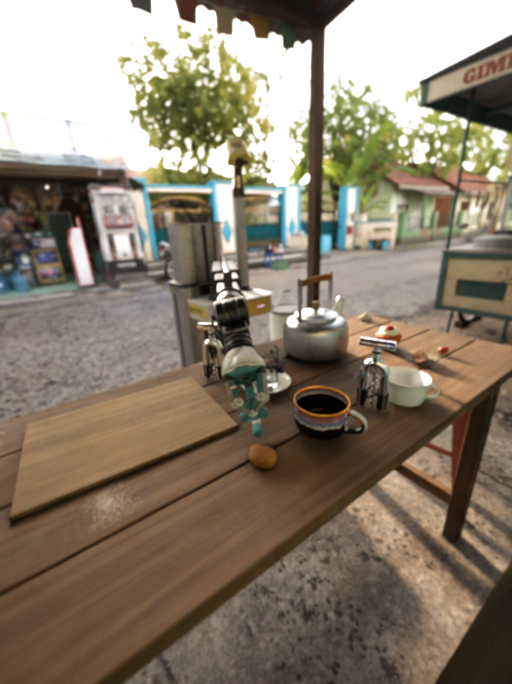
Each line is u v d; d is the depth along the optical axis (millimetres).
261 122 10496
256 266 9213
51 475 507
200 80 8730
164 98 8850
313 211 2292
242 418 554
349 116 13464
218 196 9600
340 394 590
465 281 2472
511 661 488
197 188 9191
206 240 1389
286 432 595
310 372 834
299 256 10037
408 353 918
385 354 920
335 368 852
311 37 1965
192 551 383
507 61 1828
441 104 2385
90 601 336
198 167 9661
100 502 461
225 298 695
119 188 6420
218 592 339
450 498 1065
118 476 506
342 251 13120
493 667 482
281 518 420
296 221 11607
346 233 13266
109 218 6464
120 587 348
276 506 438
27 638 308
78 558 382
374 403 674
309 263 2454
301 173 17337
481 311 2420
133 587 347
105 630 311
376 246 12909
